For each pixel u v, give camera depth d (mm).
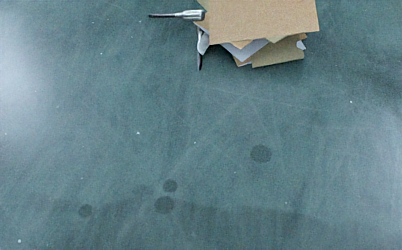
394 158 635
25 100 714
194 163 638
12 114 699
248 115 686
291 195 605
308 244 565
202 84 725
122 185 621
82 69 751
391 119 674
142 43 783
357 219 583
